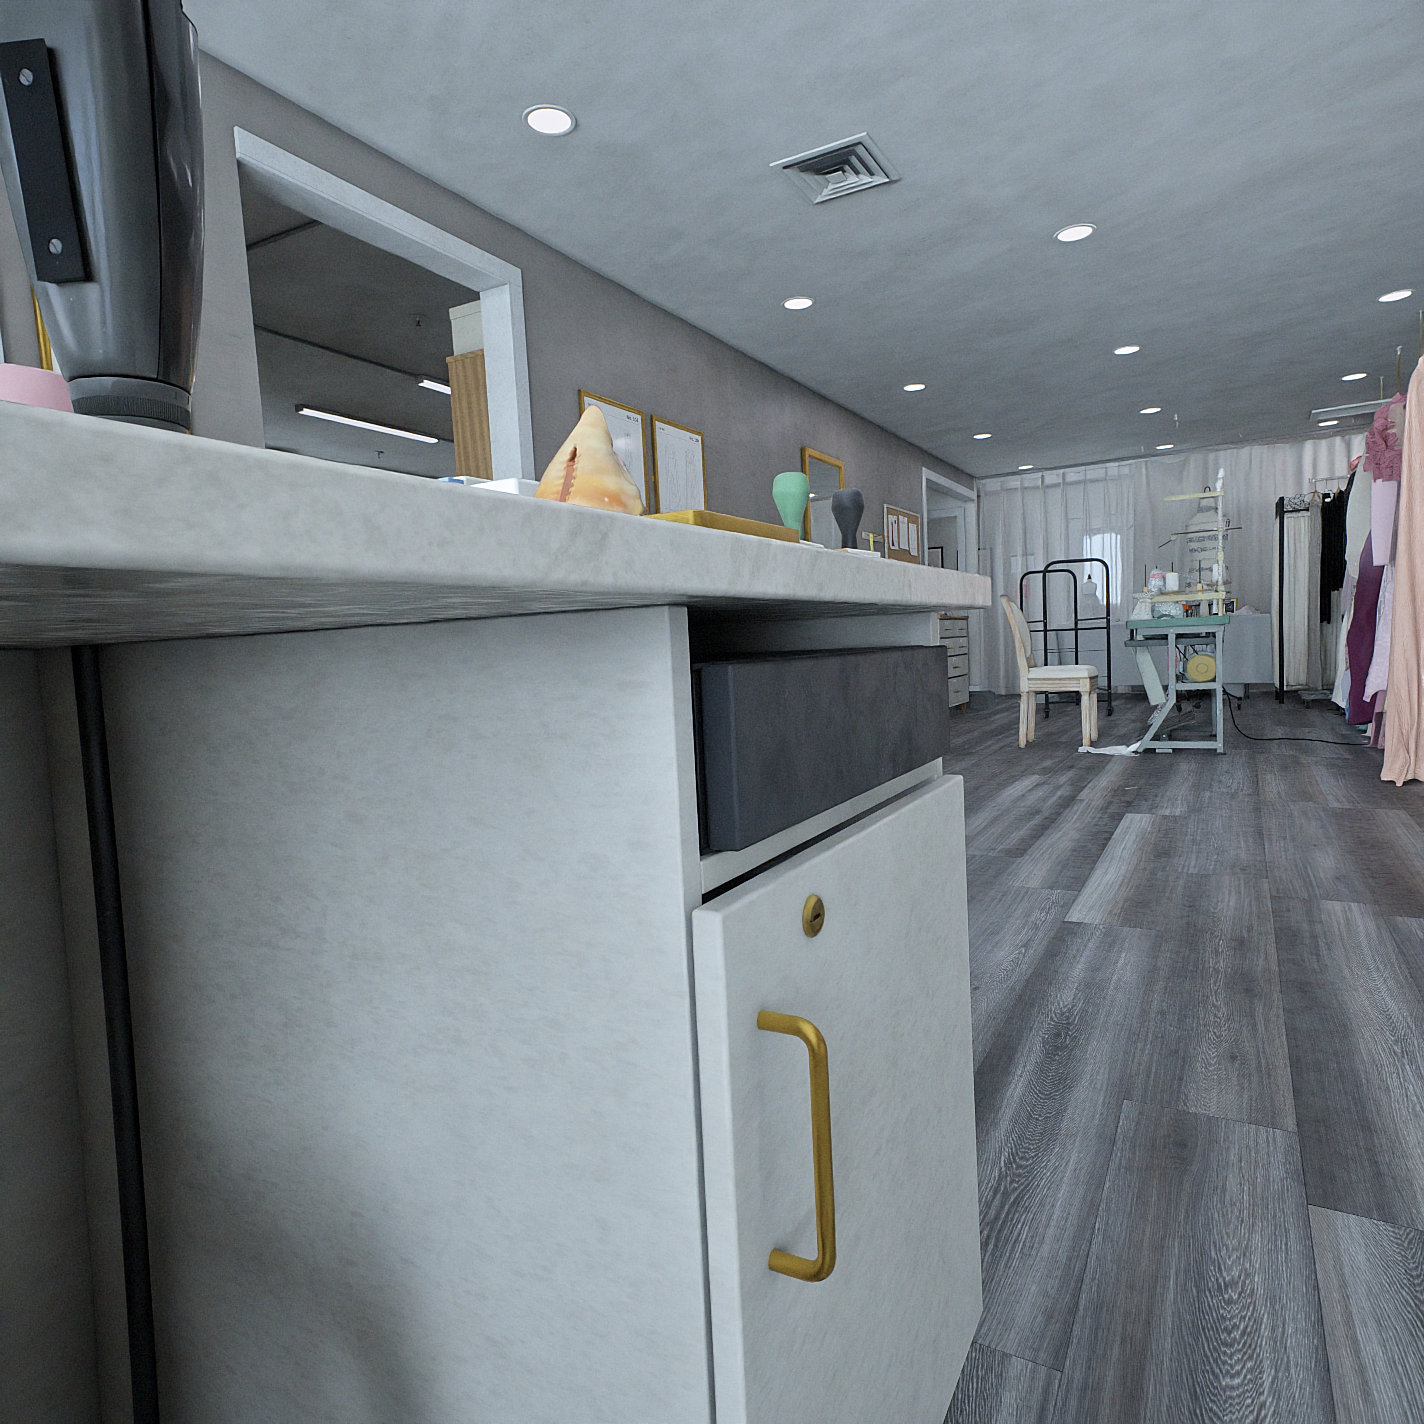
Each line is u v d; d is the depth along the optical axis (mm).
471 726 519
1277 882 2586
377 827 563
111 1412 763
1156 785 4202
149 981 693
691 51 2731
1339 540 7285
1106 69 2935
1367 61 2999
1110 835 3244
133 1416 708
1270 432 8755
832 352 5584
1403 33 2874
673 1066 472
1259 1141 1319
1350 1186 1212
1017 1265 1083
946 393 6669
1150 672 5558
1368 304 5306
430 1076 559
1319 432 8809
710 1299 477
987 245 4175
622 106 2983
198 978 664
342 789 575
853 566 546
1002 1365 941
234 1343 676
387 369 5529
